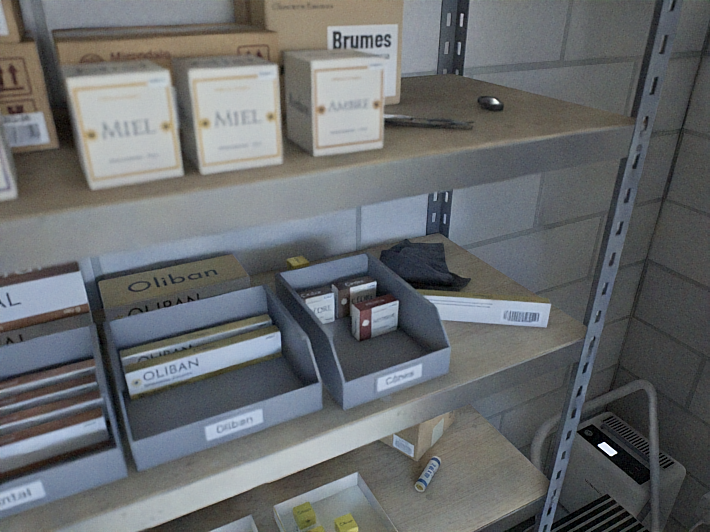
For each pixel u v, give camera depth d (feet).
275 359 2.707
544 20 3.772
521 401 5.587
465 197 4.102
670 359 5.575
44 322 2.603
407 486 3.502
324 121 1.880
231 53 2.105
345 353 2.752
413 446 3.638
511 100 2.802
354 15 2.433
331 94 1.850
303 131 1.962
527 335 2.919
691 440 5.546
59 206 1.500
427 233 4.048
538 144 2.169
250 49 2.132
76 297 2.629
